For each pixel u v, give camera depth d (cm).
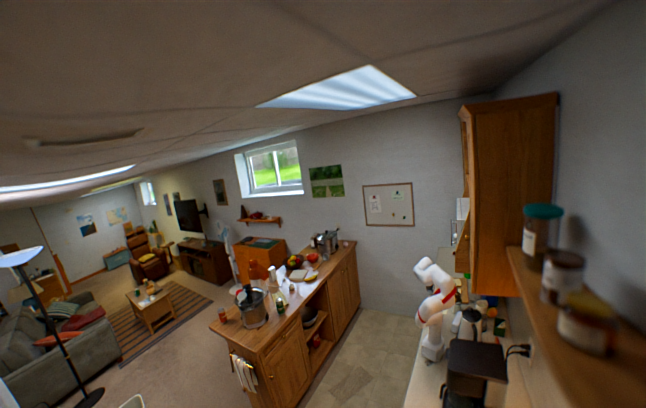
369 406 193.6
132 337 331.0
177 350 299.0
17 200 249.7
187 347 304.0
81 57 30.4
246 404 214.1
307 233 354.4
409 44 59.7
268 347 173.9
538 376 84.5
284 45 49.5
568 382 37.8
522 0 38.6
